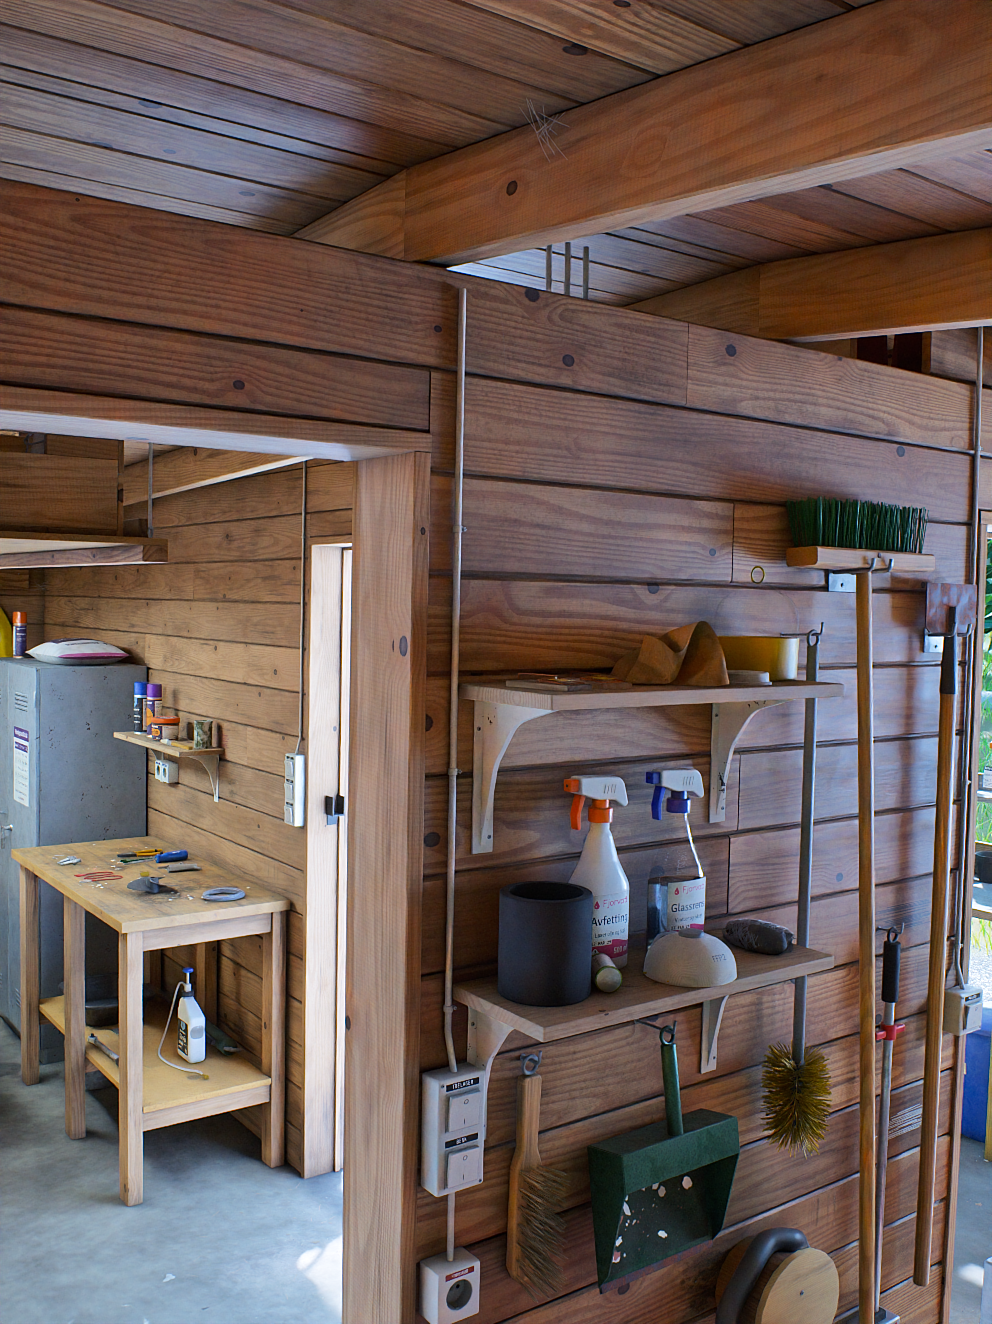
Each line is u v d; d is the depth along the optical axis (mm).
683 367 1722
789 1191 1953
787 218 1632
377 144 1430
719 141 1090
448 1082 1487
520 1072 1607
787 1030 1929
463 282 1493
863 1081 1907
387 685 1510
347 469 3560
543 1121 1635
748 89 1061
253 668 4085
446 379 1484
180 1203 3635
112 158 1480
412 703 1471
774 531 1851
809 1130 1850
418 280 1454
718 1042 1834
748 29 1029
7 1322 2995
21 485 1884
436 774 1517
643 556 1693
